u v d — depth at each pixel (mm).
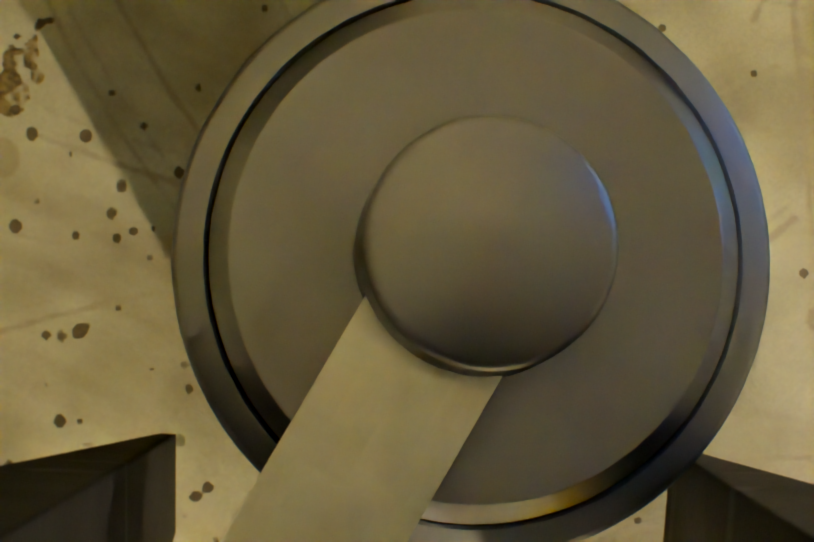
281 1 297
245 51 296
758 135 304
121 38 294
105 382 290
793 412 301
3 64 292
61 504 137
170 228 293
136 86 294
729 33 305
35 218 291
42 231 291
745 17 305
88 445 289
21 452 288
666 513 177
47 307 290
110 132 293
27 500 136
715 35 305
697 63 304
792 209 304
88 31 294
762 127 304
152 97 294
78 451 160
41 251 290
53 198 291
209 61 296
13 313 289
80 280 291
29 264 290
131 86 294
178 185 293
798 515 142
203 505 290
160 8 295
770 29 306
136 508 160
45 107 292
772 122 304
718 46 304
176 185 293
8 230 290
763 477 160
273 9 297
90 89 293
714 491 160
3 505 134
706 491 162
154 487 166
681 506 171
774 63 305
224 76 296
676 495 173
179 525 289
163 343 291
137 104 294
